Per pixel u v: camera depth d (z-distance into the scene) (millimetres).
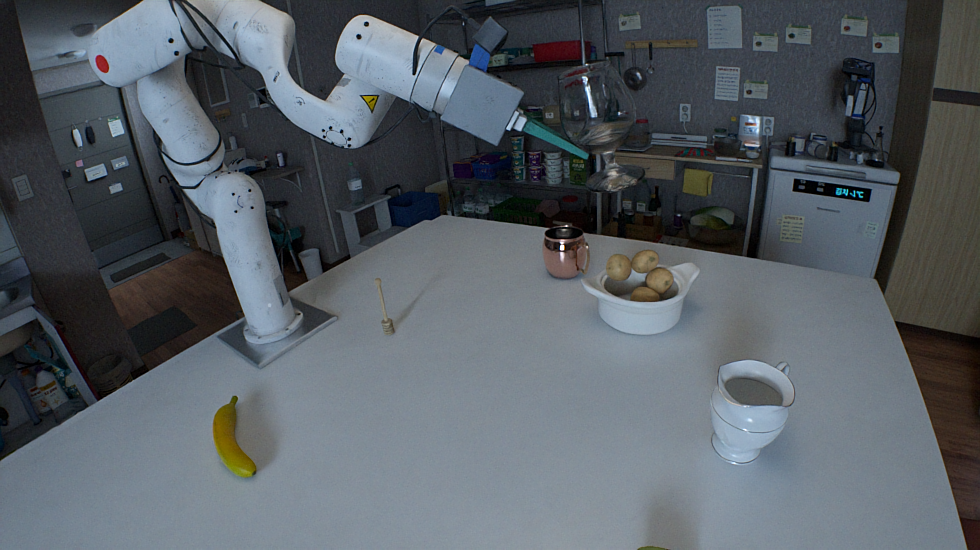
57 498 423
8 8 1233
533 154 2927
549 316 765
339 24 2801
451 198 3446
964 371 1407
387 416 574
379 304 870
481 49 449
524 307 802
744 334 638
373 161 3349
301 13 2536
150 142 4378
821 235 1856
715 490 400
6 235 1440
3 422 1439
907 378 470
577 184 2835
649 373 593
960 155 1317
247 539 397
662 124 2685
